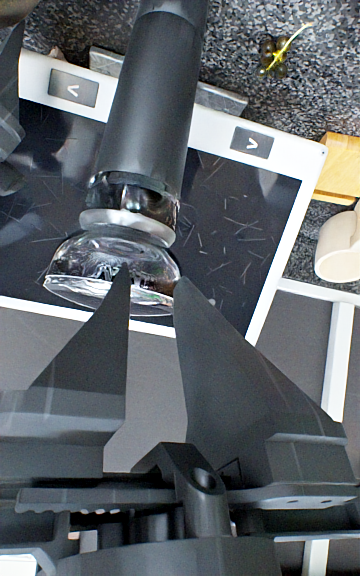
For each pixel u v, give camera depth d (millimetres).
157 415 607
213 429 130
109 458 583
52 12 291
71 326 592
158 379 614
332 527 125
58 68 274
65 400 84
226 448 122
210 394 134
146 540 94
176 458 98
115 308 122
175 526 91
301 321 686
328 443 114
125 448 590
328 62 292
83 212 207
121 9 277
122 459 587
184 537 89
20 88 276
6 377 562
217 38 288
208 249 336
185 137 223
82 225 212
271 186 324
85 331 106
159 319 354
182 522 91
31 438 90
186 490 87
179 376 623
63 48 326
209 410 133
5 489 91
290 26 267
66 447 95
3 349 565
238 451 116
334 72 301
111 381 93
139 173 201
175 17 221
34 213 307
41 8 289
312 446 112
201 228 329
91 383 90
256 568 82
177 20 221
